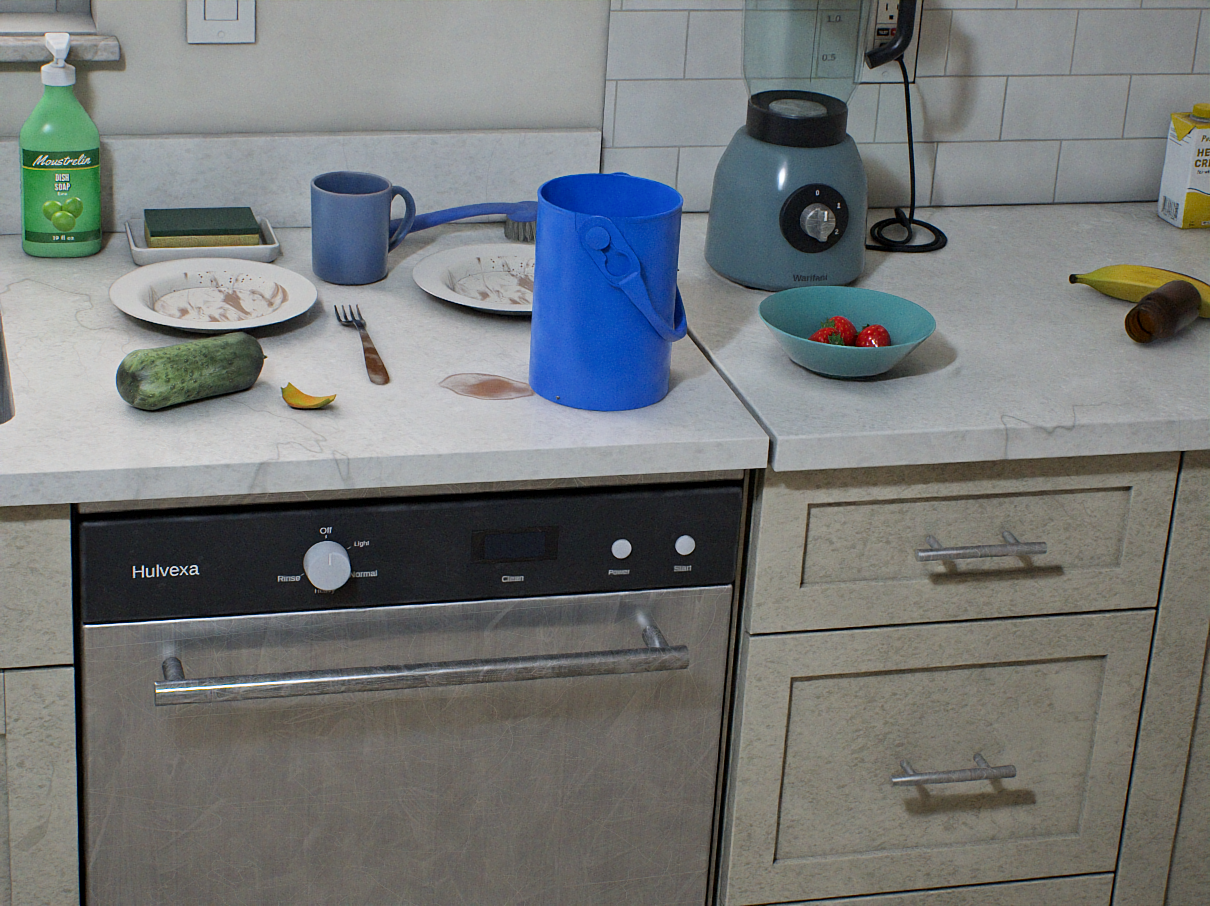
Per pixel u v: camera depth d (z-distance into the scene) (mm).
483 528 2342
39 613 2262
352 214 2616
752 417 2392
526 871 2503
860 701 2534
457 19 2785
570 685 2434
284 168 2778
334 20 2751
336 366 2446
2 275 2619
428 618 2368
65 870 2368
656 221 2328
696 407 2406
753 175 2672
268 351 2471
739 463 2353
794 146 2667
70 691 2299
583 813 2494
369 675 2310
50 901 2376
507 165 2840
